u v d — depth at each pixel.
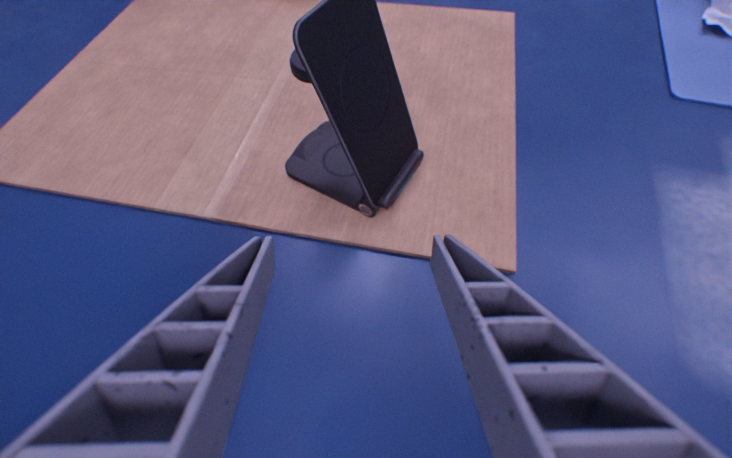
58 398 0.197
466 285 0.077
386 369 0.199
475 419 0.184
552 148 0.280
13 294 0.230
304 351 0.205
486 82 0.318
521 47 0.350
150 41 0.371
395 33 0.363
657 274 0.222
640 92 0.310
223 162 0.279
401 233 0.240
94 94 0.328
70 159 0.286
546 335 0.068
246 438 0.184
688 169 0.265
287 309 0.219
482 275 0.086
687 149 0.275
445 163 0.270
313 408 0.190
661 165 0.267
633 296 0.216
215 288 0.076
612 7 0.382
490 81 0.319
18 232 0.256
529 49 0.348
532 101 0.309
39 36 0.391
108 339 0.213
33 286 0.233
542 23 0.371
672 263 0.226
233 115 0.307
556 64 0.335
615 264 0.227
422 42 0.354
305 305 0.220
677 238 0.235
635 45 0.346
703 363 0.195
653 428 0.051
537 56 0.342
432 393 0.192
